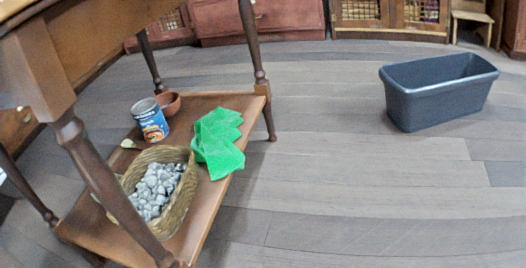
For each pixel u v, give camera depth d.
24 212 1.023
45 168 1.268
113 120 1.494
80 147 0.298
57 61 0.248
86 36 0.300
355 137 1.070
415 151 0.959
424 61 1.049
